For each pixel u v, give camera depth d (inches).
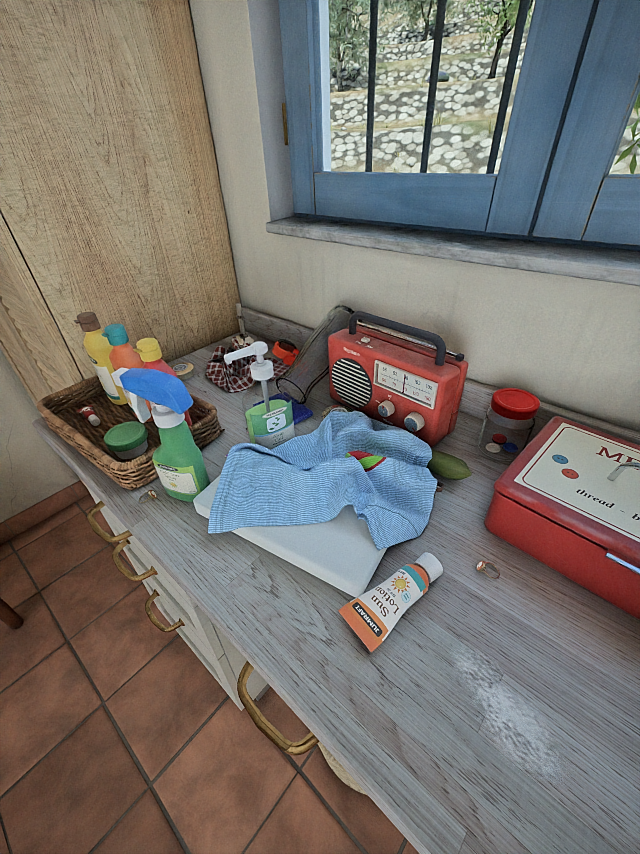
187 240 33.16
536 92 18.80
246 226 34.02
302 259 31.54
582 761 12.42
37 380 42.40
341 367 26.32
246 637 15.81
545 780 12.11
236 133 29.88
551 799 11.78
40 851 33.63
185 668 44.03
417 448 22.01
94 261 28.58
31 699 42.50
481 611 16.22
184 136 29.96
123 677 43.65
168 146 29.39
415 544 18.92
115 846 33.57
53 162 24.86
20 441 55.61
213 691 42.09
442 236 24.59
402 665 14.74
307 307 33.83
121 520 21.74
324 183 28.65
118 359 24.66
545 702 13.66
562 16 17.16
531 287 21.46
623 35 16.32
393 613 15.47
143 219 29.97
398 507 20.39
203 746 38.46
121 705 41.55
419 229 26.54
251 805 35.04
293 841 33.21
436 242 23.45
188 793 35.88
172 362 35.53
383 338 25.37
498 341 24.10
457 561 18.09
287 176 31.42
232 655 32.08
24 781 37.23
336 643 15.46
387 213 26.53
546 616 15.96
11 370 51.57
